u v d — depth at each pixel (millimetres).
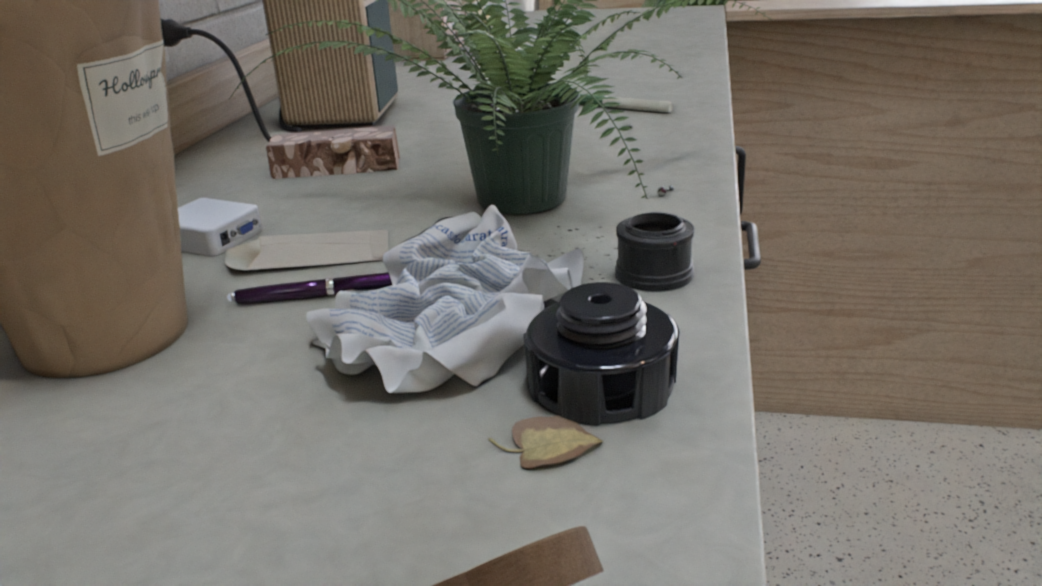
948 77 1576
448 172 809
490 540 364
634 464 404
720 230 649
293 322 553
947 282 1750
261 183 811
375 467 413
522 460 411
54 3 403
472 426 439
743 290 559
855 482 1737
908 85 1596
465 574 283
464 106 718
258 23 1111
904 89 1600
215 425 453
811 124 1662
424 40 1276
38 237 455
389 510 385
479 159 685
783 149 1694
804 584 1504
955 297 1761
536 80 670
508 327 469
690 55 1220
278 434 442
